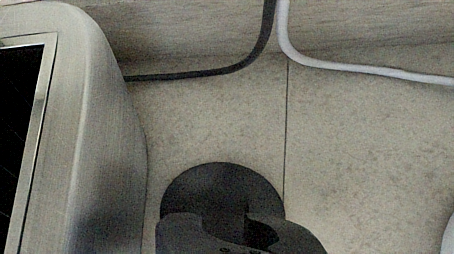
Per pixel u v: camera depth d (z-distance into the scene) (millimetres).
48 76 227
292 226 210
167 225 229
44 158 211
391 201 296
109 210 242
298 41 348
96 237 220
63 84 222
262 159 342
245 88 368
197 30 362
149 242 357
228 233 326
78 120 210
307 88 347
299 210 319
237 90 371
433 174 292
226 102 371
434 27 304
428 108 306
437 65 313
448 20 295
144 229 363
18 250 199
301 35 340
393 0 289
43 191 204
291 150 335
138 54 414
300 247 185
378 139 313
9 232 203
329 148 324
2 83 257
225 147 358
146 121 397
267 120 351
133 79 405
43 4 249
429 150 297
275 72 362
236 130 359
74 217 198
